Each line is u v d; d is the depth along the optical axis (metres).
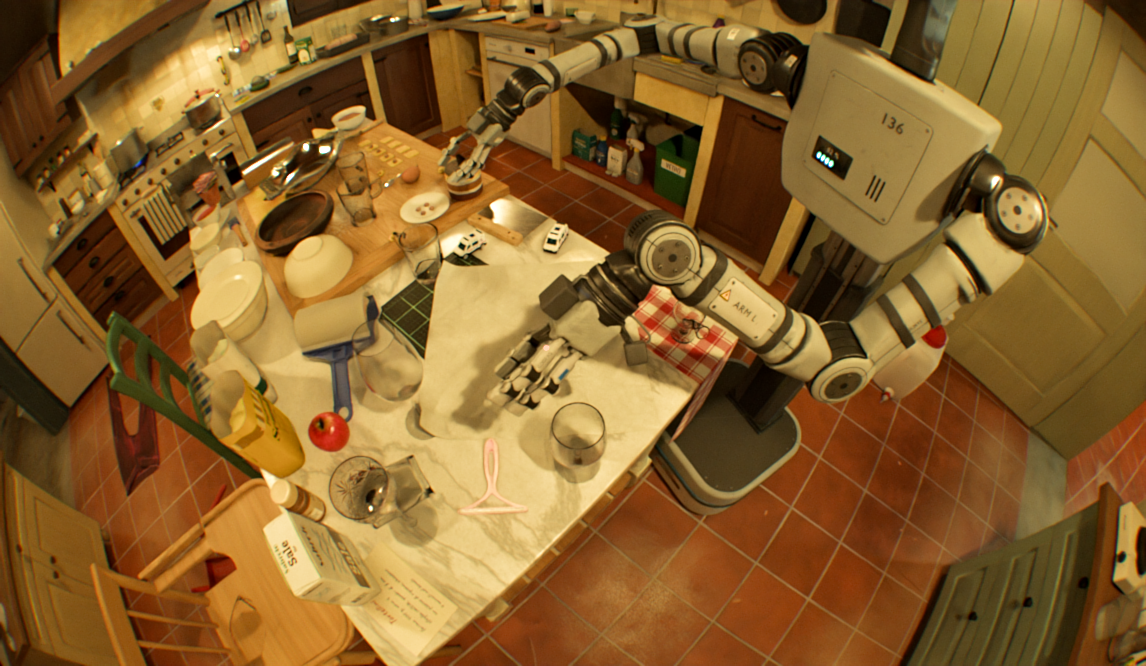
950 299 0.392
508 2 2.405
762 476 1.171
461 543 0.520
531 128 2.544
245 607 0.587
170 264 1.758
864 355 0.465
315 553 0.360
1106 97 0.482
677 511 1.352
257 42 1.789
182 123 1.701
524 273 0.842
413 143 1.160
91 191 1.241
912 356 1.424
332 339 0.656
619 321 0.419
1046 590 0.461
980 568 0.842
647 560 1.244
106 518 0.964
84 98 0.916
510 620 1.103
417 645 0.419
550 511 0.557
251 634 0.549
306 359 0.696
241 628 0.550
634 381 0.694
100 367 1.433
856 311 0.809
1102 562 0.291
